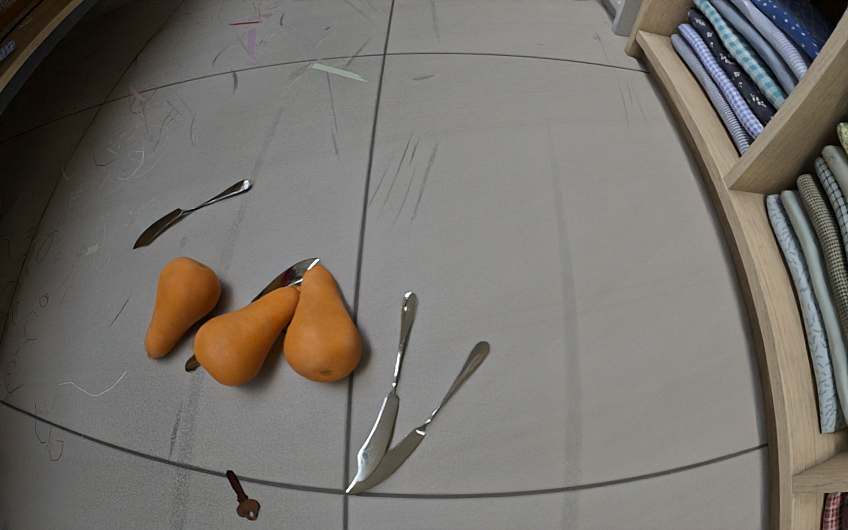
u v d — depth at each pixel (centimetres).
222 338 30.0
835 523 17.2
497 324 36.7
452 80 52.3
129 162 48.7
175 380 34.6
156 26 70.7
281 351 36.0
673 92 44.9
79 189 47.3
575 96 50.9
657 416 31.9
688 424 31.2
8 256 42.6
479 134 47.4
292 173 45.5
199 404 33.6
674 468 29.5
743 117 36.0
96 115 55.9
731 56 36.8
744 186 35.2
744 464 28.5
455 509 29.4
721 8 34.9
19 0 57.9
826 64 18.2
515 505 29.3
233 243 41.4
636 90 52.2
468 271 39.2
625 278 38.4
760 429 29.9
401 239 41.0
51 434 30.7
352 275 39.3
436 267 39.5
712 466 29.0
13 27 55.4
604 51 56.9
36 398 32.6
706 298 36.9
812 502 20.4
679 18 47.0
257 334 32.2
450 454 31.6
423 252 40.2
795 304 29.7
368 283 38.9
